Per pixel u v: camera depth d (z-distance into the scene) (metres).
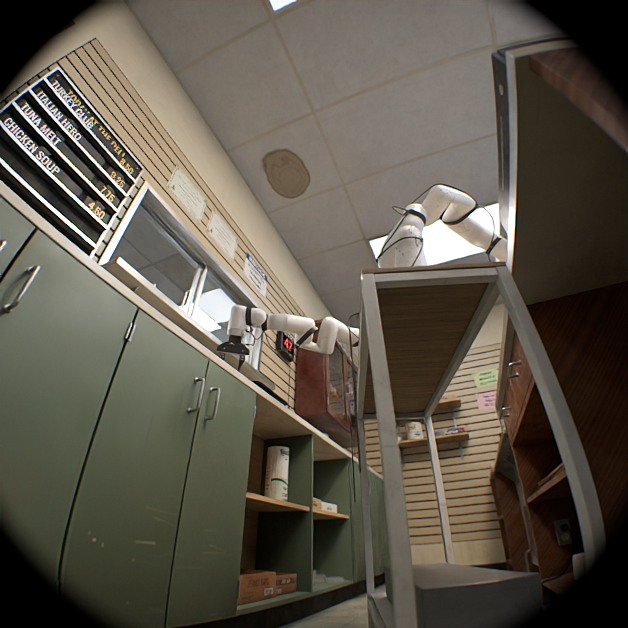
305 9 1.658
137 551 0.686
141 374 0.844
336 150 2.366
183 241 1.751
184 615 0.734
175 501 0.834
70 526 0.568
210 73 1.934
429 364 1.140
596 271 0.779
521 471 1.386
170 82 1.874
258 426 1.722
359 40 1.788
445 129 2.214
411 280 0.751
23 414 0.551
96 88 1.305
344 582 1.739
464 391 3.439
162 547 0.752
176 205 1.703
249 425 1.248
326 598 1.589
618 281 0.807
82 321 0.719
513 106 0.488
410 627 0.384
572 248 0.720
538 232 0.687
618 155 0.524
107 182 1.246
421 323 0.938
